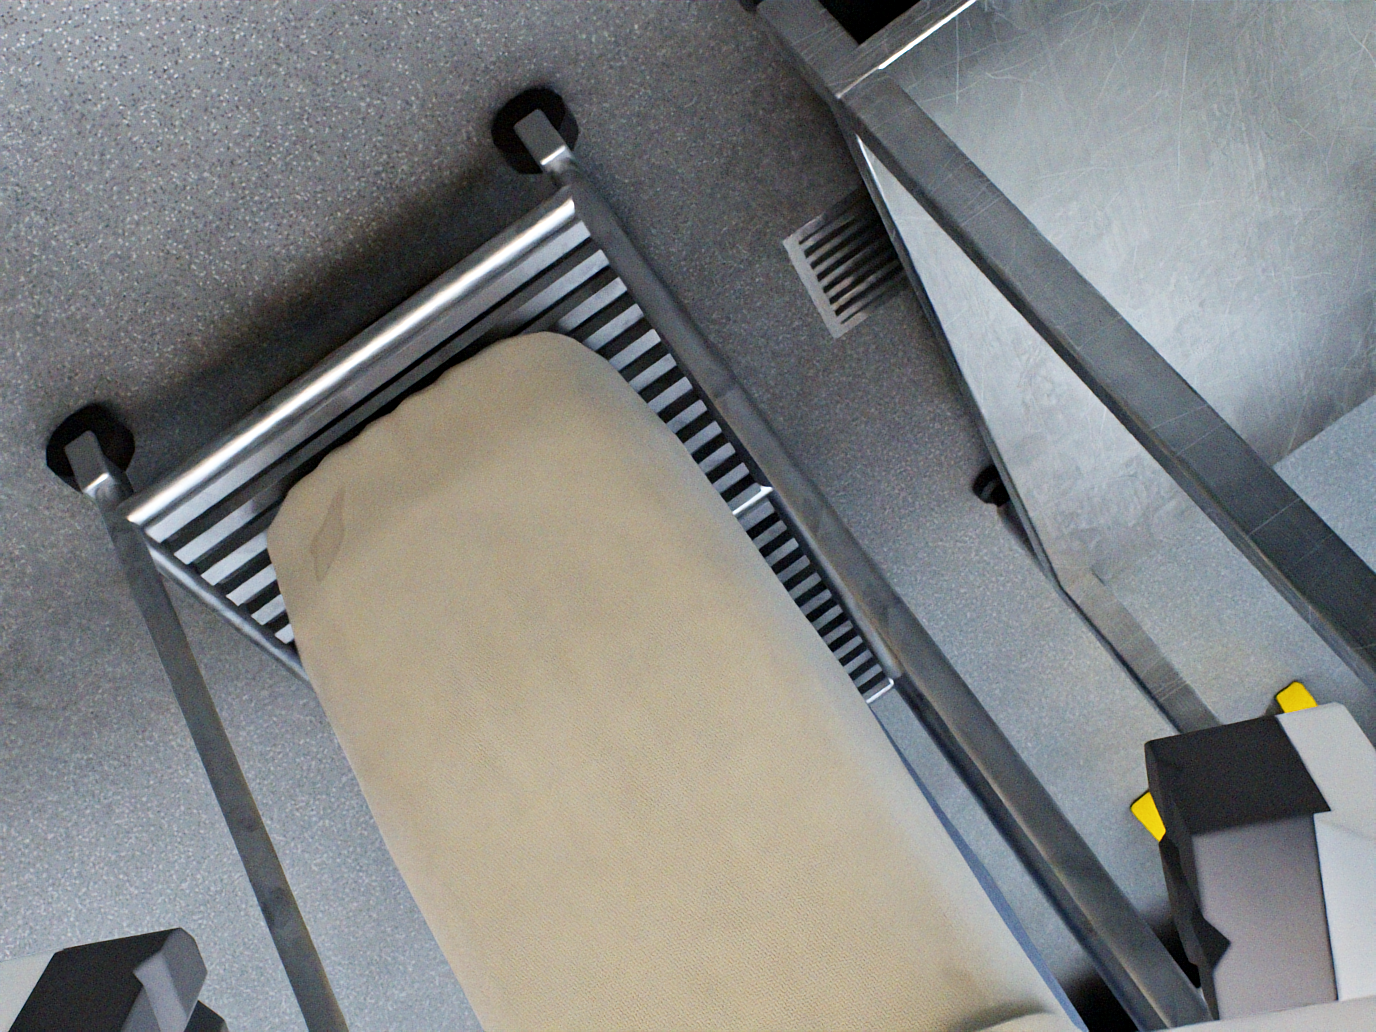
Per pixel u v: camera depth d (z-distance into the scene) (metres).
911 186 1.282
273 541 1.379
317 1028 1.098
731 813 1.110
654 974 1.083
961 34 1.339
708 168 1.550
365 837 1.959
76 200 1.304
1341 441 2.337
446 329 1.368
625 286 1.436
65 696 1.621
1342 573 1.026
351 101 1.351
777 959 1.060
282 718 1.771
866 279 1.732
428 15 1.332
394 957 2.139
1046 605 2.280
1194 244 1.632
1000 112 1.410
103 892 1.823
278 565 1.365
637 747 1.149
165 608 1.303
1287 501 1.057
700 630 1.185
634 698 1.166
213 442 1.357
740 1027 1.050
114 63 1.249
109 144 1.287
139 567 1.326
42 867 1.757
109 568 1.545
